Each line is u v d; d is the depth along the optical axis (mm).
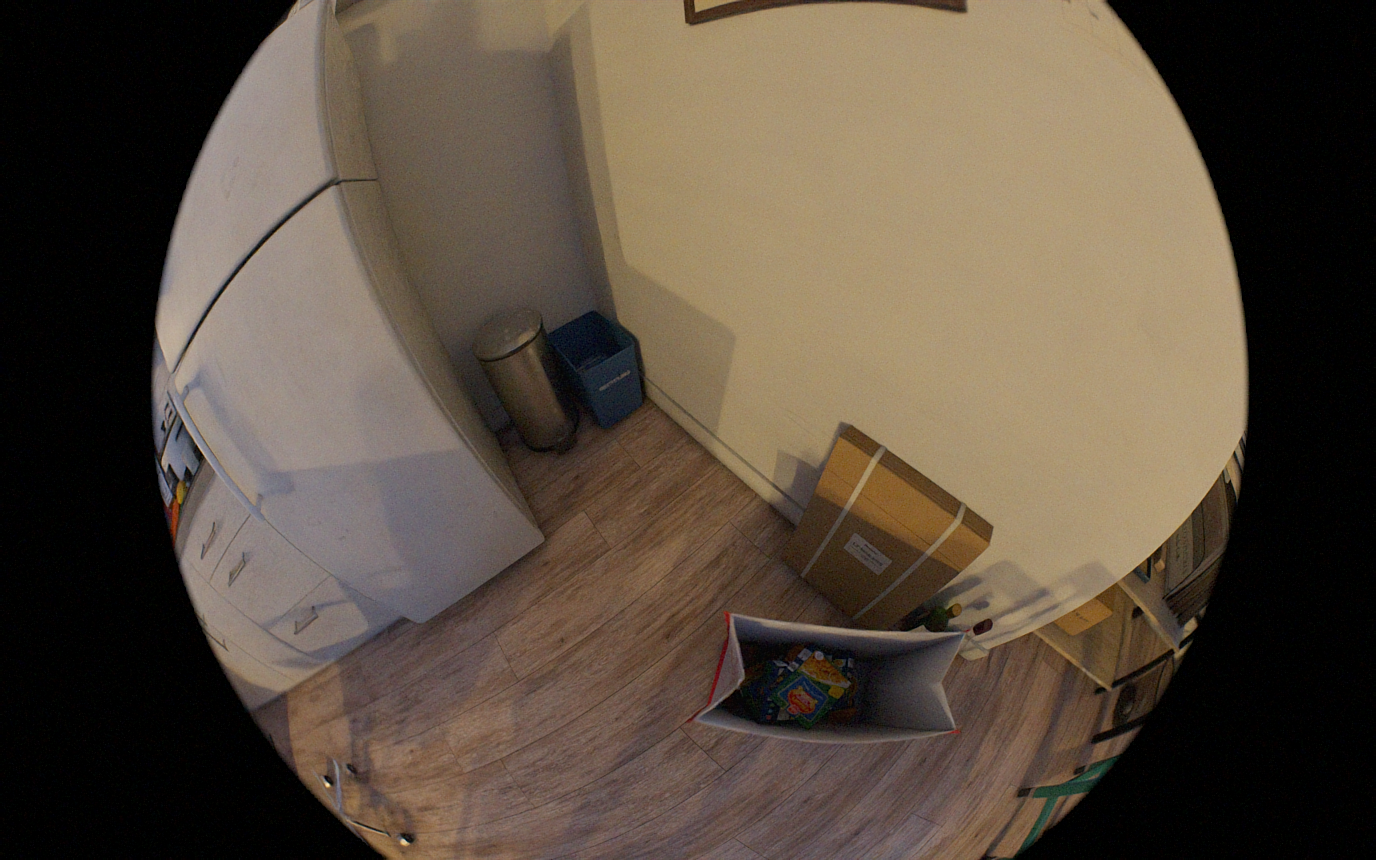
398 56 395
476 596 843
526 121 846
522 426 1166
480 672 662
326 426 370
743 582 895
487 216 939
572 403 1317
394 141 569
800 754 519
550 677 689
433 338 834
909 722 360
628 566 946
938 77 228
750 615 823
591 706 639
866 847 229
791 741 551
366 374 415
